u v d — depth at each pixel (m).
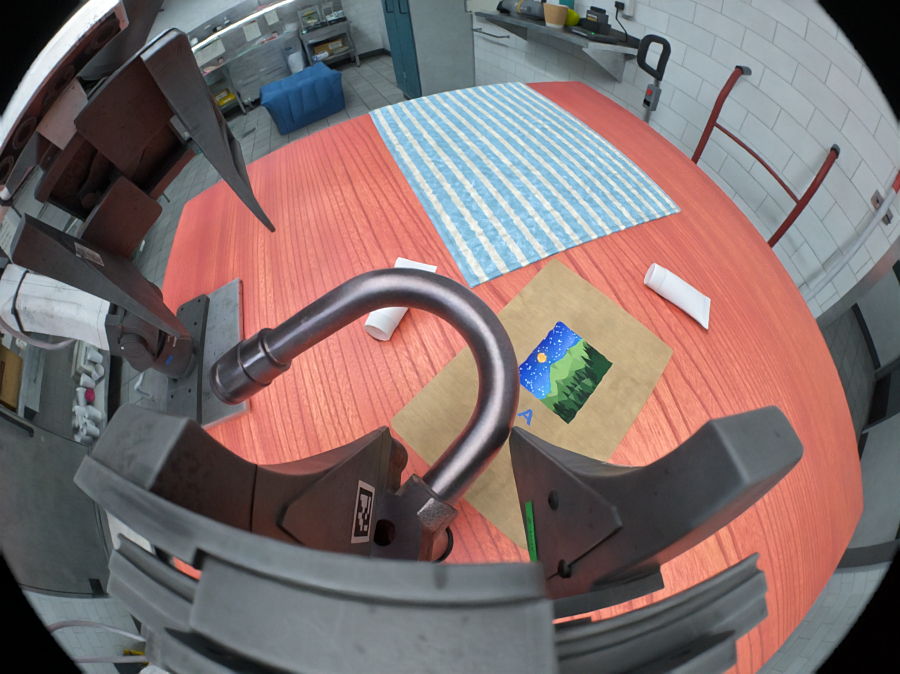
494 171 0.440
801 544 0.151
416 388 0.311
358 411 0.305
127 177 0.092
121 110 0.053
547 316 0.333
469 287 0.356
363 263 0.384
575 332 0.322
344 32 2.595
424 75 1.750
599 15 0.592
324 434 0.296
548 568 0.076
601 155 0.456
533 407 0.293
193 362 0.312
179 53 0.053
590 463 0.074
